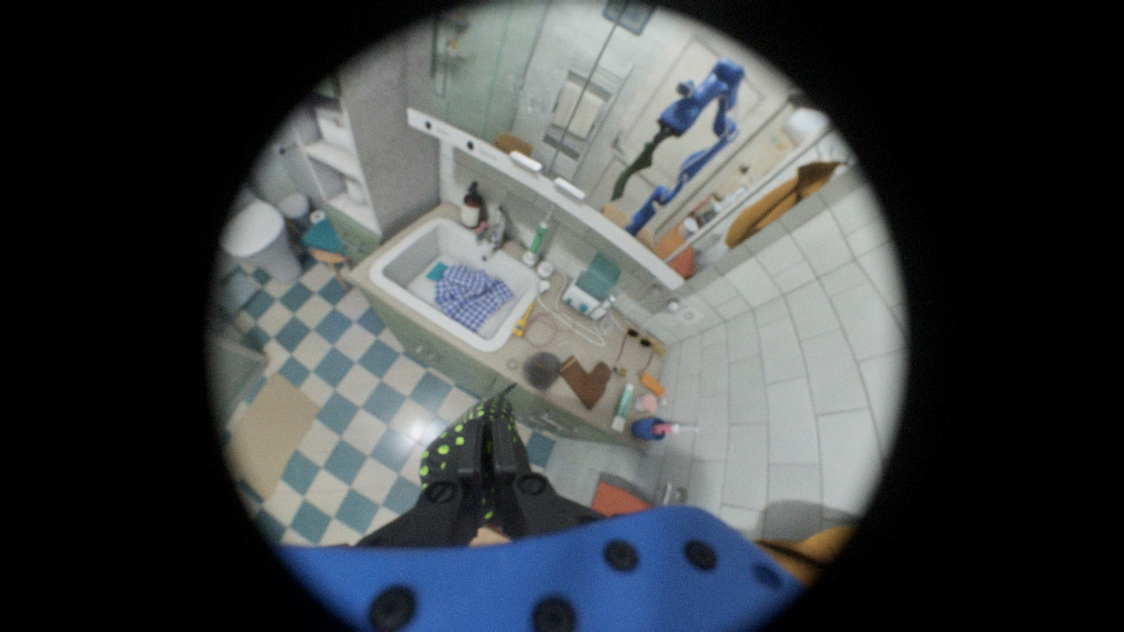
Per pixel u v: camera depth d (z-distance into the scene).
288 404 0.831
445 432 0.113
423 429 1.120
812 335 0.378
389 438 1.027
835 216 0.293
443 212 0.693
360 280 0.502
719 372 0.598
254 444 0.673
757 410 0.432
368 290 0.510
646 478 0.619
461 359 0.665
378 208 0.503
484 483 0.088
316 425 0.875
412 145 0.461
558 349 0.678
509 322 0.640
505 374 0.583
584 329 0.748
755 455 0.381
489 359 0.580
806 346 0.383
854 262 0.320
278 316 0.929
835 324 0.333
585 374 0.674
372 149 0.368
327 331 1.053
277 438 0.748
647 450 0.689
